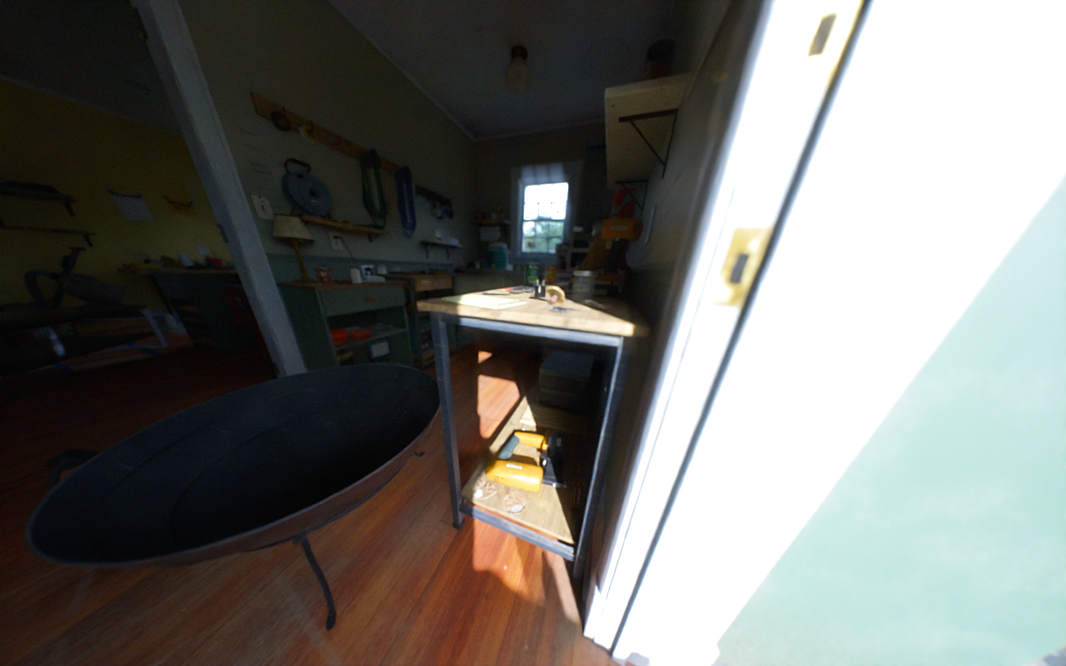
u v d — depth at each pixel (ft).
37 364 5.196
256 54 3.843
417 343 6.551
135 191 9.330
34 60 6.548
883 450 1.090
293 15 4.169
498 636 1.988
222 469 2.332
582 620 2.099
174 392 5.285
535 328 1.579
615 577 1.609
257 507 2.197
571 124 8.202
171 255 10.315
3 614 1.991
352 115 5.280
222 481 2.262
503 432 3.788
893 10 0.556
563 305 1.911
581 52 5.604
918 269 0.697
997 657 1.208
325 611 2.087
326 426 3.152
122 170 9.025
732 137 0.763
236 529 1.923
